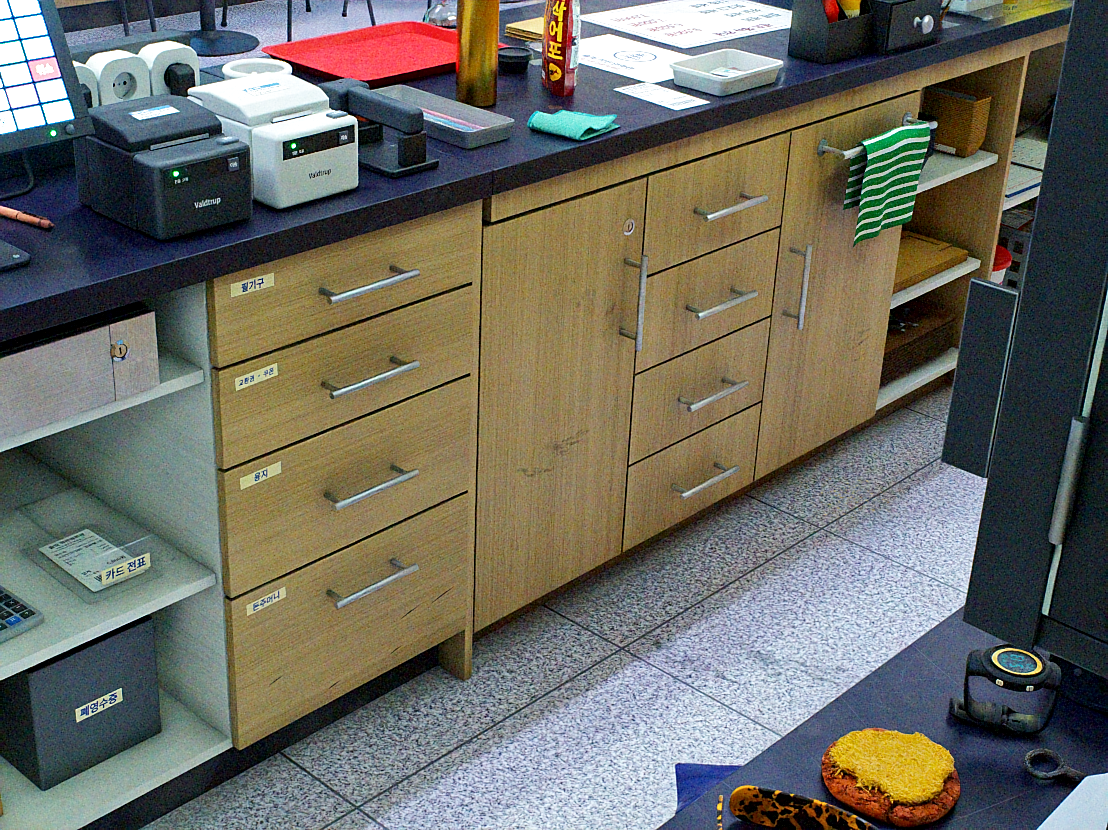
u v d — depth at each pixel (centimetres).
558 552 285.1
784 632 294.7
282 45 289.7
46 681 223.7
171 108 212.6
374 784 252.6
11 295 188.9
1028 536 48.3
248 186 212.0
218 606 232.9
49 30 193.4
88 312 194.1
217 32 653.2
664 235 277.0
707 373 301.0
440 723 266.9
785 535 325.7
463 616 271.2
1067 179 44.1
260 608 235.1
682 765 259.1
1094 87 42.8
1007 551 49.0
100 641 247.9
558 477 277.8
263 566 232.8
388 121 233.3
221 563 229.3
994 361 47.3
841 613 301.1
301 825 243.6
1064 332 45.5
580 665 283.1
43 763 228.2
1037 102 433.3
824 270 319.5
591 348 272.5
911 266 362.4
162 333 221.0
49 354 196.5
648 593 304.6
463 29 261.1
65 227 209.4
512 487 269.3
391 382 239.6
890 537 326.6
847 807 113.7
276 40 666.7
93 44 231.3
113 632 244.0
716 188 283.5
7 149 188.9
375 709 269.6
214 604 233.6
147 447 233.2
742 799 111.1
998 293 46.6
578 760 259.8
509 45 304.1
